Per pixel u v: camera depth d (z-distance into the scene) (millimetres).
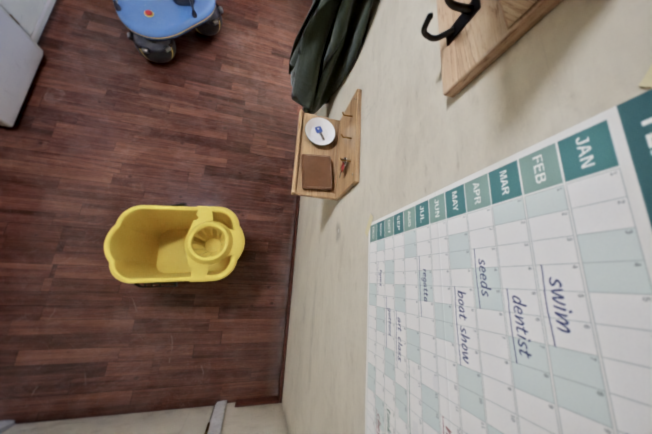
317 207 1165
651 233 161
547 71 238
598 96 198
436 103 397
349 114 798
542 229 224
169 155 1634
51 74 1540
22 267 1300
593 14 208
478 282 280
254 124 1857
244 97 1882
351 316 621
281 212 1767
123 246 1175
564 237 207
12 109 1373
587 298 188
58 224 1384
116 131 1574
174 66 1778
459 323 298
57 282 1327
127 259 1183
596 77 201
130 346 1356
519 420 222
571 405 189
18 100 1399
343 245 744
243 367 1488
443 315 324
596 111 198
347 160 724
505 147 271
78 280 1355
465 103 336
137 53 1723
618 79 188
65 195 1423
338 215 830
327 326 798
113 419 1231
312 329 976
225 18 1988
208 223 1185
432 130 398
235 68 1915
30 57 1435
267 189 1775
